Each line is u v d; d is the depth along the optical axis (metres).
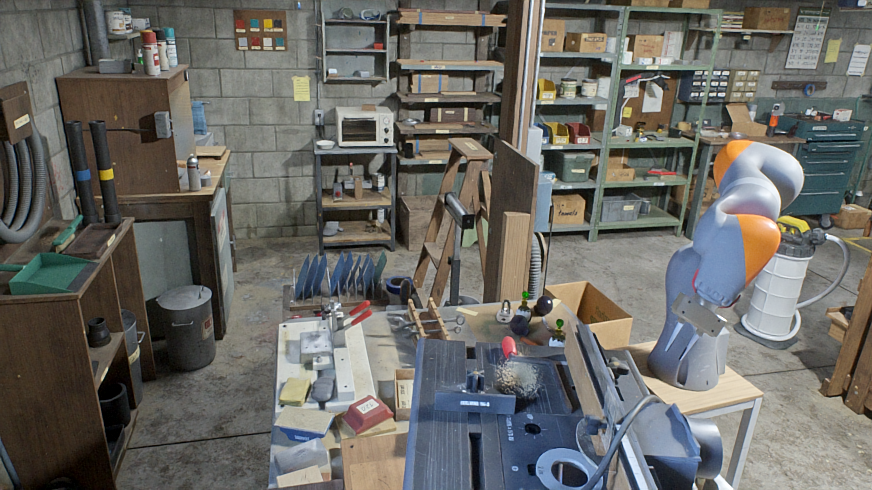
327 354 1.614
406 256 4.723
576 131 5.015
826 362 3.507
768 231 1.246
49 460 2.291
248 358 3.330
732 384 1.978
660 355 2.000
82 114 2.926
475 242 5.049
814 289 4.429
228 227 4.214
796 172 1.510
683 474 0.698
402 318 1.898
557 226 5.063
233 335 3.547
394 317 1.765
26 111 2.123
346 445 1.325
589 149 5.269
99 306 2.565
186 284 3.381
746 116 5.327
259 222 4.912
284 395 1.453
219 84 4.471
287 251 4.731
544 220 2.010
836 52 5.557
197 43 4.334
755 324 3.721
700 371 1.927
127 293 2.918
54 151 2.816
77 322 2.124
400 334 1.807
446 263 3.146
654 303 4.126
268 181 4.808
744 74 5.235
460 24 4.396
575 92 4.904
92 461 2.333
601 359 0.859
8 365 2.124
